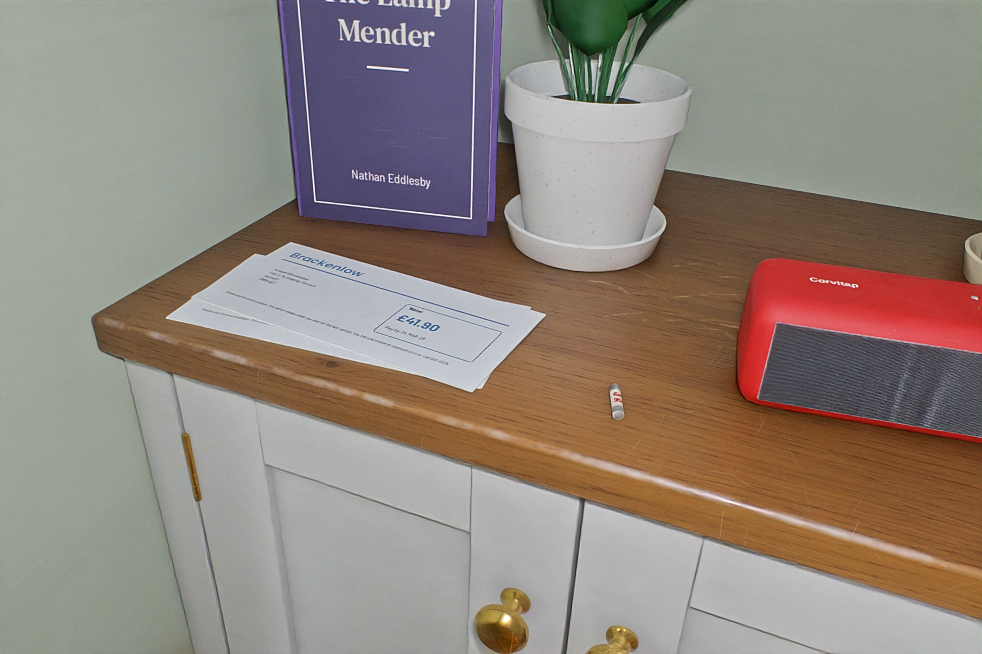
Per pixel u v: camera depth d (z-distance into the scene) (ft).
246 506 1.851
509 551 1.574
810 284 1.390
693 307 1.767
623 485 1.308
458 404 1.432
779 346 1.354
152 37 1.660
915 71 2.162
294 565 1.932
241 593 2.035
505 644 1.545
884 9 2.124
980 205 2.251
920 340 1.294
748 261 1.977
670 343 1.633
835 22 2.182
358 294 1.755
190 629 2.228
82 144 1.559
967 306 1.339
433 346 1.583
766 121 2.370
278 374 1.511
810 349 1.342
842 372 1.348
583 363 1.559
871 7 2.134
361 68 1.893
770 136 2.385
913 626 1.286
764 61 2.297
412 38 1.835
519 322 1.674
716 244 2.057
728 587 1.399
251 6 1.916
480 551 1.607
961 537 1.188
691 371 1.547
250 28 1.930
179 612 2.192
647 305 1.768
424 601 1.798
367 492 1.661
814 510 1.227
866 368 1.333
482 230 2.040
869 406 1.366
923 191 2.292
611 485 1.318
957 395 1.315
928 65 2.144
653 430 1.385
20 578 1.657
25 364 1.551
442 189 2.006
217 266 1.863
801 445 1.362
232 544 1.947
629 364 1.561
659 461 1.315
